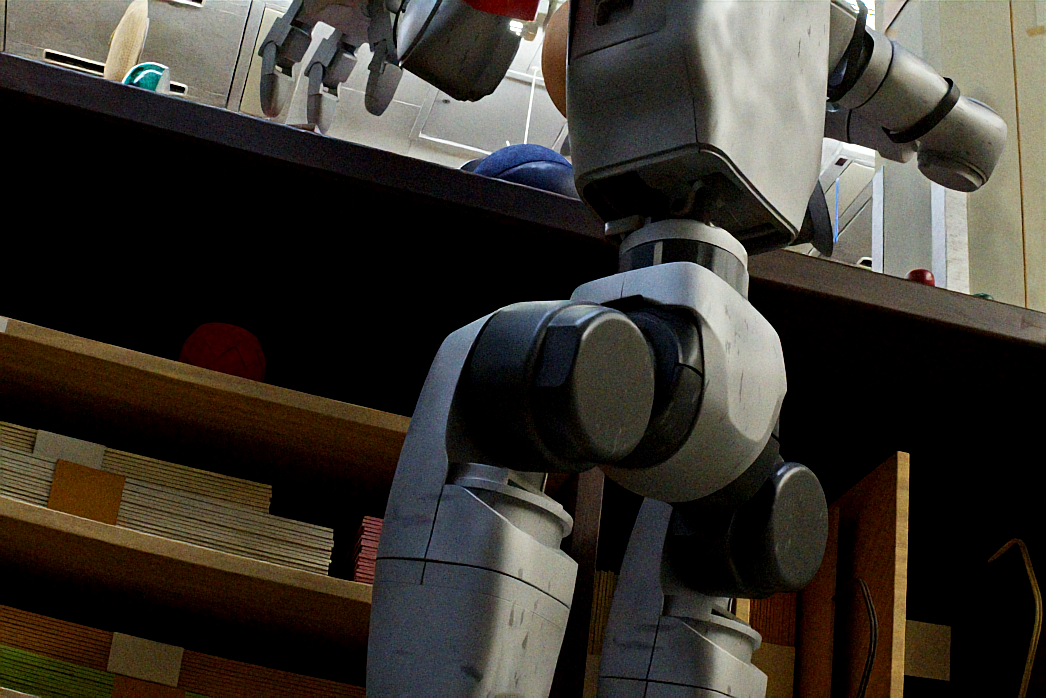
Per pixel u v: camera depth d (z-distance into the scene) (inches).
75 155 49.32
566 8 144.92
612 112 44.40
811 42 48.63
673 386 39.30
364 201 49.77
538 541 35.81
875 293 52.50
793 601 54.05
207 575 43.74
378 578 36.18
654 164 43.46
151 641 43.90
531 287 53.03
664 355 39.89
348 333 56.93
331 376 59.88
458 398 37.50
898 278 53.11
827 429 59.65
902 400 57.27
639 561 43.53
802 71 47.71
